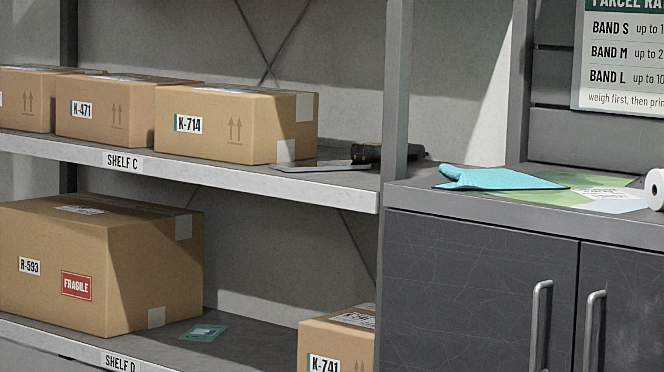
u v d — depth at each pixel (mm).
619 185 2194
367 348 2295
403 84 2160
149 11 3066
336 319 2402
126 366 2618
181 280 2874
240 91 2507
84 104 2697
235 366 2569
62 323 2804
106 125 2655
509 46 2473
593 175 2299
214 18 2939
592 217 1920
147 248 2786
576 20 2350
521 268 2000
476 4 2510
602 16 2318
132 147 2614
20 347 1081
